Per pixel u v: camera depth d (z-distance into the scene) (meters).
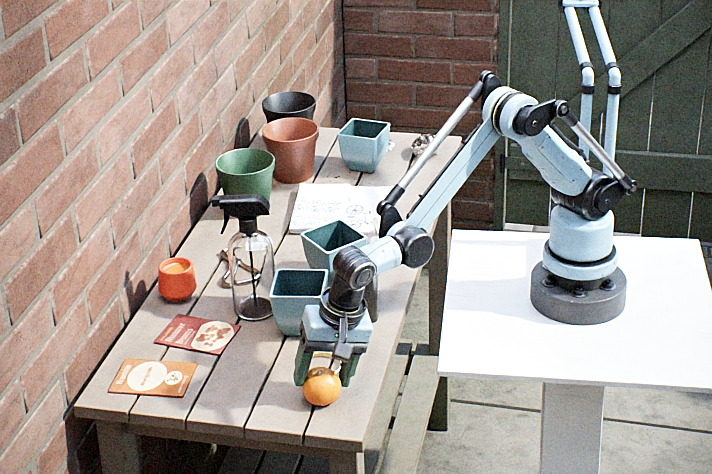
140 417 1.839
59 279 1.817
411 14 3.470
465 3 3.418
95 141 1.912
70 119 1.816
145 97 2.098
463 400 3.036
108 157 1.961
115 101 1.973
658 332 1.976
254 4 2.670
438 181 1.780
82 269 1.891
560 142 1.868
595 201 1.932
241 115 2.641
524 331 1.991
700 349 1.932
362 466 1.866
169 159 2.229
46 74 1.735
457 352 1.946
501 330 1.996
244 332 2.015
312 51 3.218
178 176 2.284
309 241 2.100
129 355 1.971
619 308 2.015
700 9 3.256
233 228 2.330
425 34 3.490
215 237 2.301
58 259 1.808
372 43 3.538
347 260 1.706
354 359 1.808
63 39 1.774
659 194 3.544
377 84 3.594
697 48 3.325
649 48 3.335
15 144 1.653
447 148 2.604
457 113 1.806
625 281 2.031
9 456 1.710
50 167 1.760
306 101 2.639
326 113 3.418
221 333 2.007
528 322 2.014
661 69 3.375
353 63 3.582
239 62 2.595
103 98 1.926
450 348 1.957
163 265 2.110
